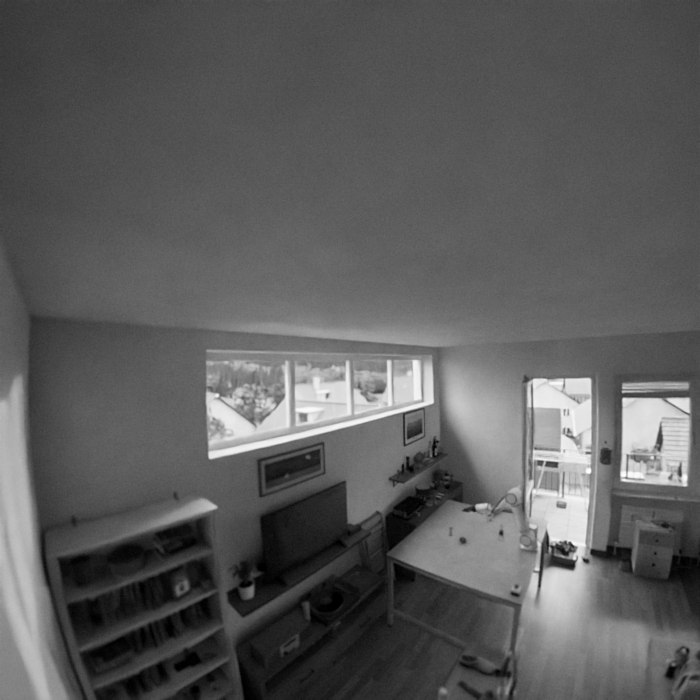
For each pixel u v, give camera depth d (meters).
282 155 0.366
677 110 0.238
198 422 1.965
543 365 3.974
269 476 2.360
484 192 0.458
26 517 0.817
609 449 3.282
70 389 1.397
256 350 2.366
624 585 2.682
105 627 1.200
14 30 0.139
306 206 0.503
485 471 4.441
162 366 1.804
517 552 2.539
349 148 0.358
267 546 2.082
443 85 0.259
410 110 0.294
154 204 0.451
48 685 0.427
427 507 3.776
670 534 2.586
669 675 1.222
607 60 0.204
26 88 0.196
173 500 1.746
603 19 0.167
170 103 0.260
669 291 1.067
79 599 1.088
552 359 3.899
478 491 4.492
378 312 1.591
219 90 0.254
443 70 0.241
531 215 0.527
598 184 0.406
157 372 1.778
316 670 2.011
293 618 2.126
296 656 1.882
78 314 1.285
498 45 0.210
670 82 0.207
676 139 0.281
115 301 1.089
